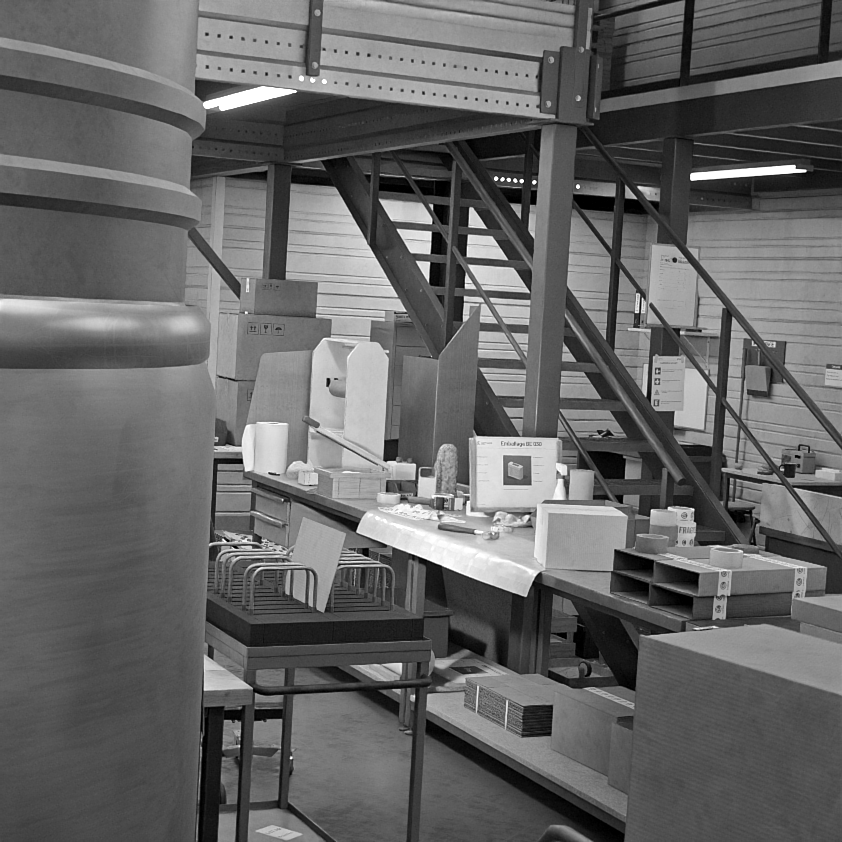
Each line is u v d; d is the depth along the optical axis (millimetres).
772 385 12029
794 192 11848
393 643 4146
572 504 6663
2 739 434
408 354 10397
